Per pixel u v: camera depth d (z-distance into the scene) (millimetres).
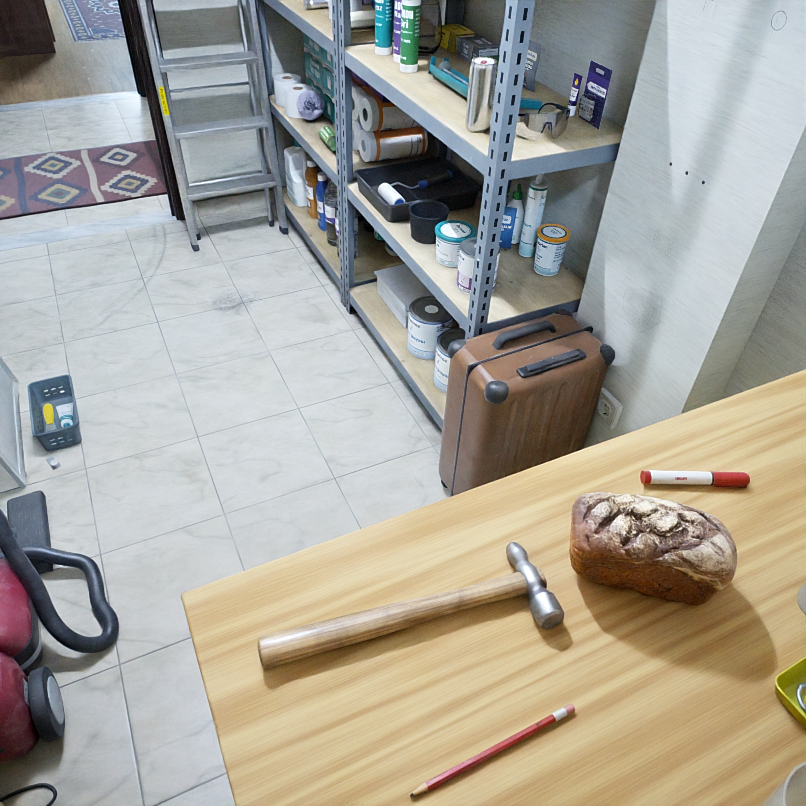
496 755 612
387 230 2058
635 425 1690
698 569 672
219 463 2026
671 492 852
